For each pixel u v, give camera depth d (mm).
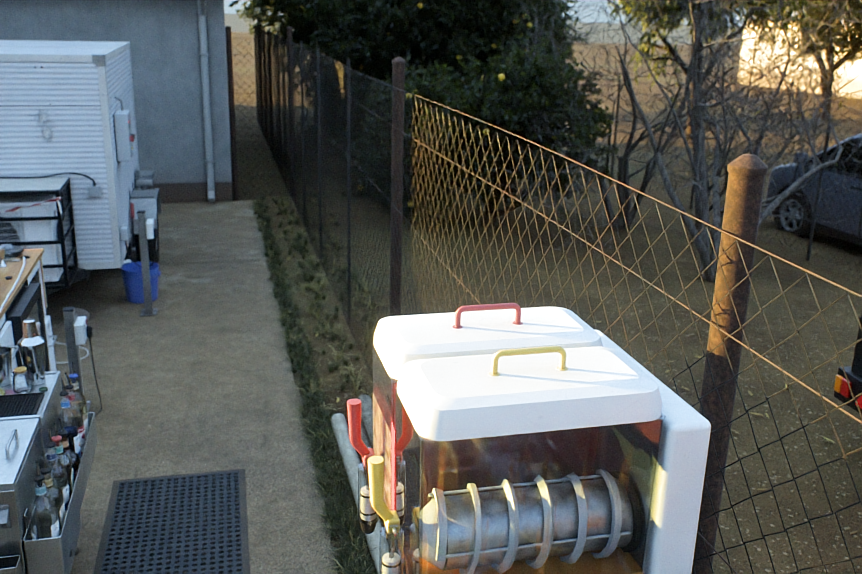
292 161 9430
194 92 9317
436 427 1198
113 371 5185
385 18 9363
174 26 9077
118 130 6142
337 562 3388
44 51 5981
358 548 3508
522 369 1321
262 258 7567
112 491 3914
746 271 1424
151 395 4881
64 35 8852
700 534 1613
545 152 7768
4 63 5581
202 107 9382
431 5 9643
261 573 3377
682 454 1303
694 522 1348
